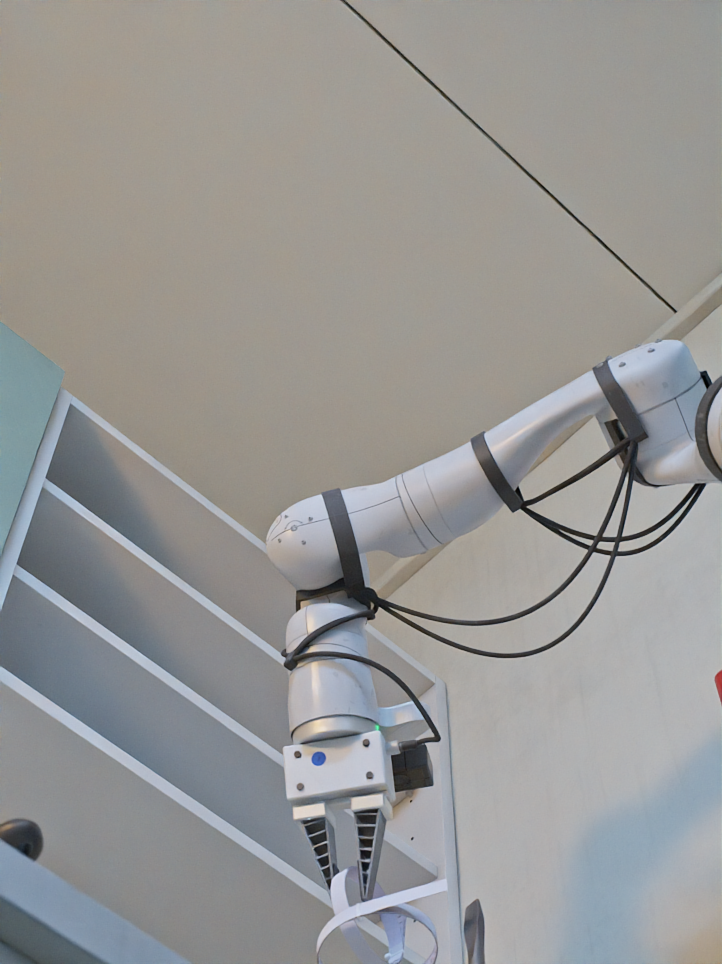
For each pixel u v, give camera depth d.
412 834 1.864
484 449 1.356
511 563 2.127
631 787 1.627
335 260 2.122
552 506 2.132
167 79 2.004
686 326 2.116
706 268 2.103
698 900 1.448
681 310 2.127
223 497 2.327
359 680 1.335
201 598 1.797
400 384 2.215
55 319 2.188
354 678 1.333
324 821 1.298
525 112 2.004
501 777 1.831
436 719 1.983
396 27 1.956
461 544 2.282
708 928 1.416
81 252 2.134
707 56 1.957
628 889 1.535
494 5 1.937
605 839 1.610
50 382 1.805
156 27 1.970
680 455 1.279
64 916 0.794
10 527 1.565
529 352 2.180
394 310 2.156
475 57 1.971
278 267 2.131
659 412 1.307
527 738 1.837
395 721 1.345
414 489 1.373
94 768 1.485
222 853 1.534
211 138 2.042
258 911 1.573
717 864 1.457
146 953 0.818
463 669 2.056
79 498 1.919
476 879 1.748
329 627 1.348
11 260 2.145
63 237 2.124
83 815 1.517
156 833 1.525
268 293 2.152
